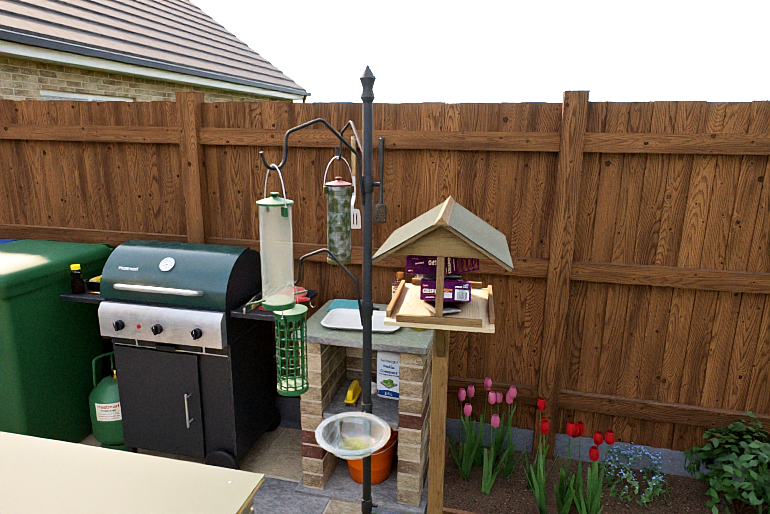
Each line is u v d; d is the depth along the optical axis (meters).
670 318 2.532
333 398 2.586
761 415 2.520
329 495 2.516
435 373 1.798
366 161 1.296
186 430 2.600
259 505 2.467
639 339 2.595
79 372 2.859
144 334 2.461
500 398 2.672
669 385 2.610
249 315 2.383
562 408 2.766
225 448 2.591
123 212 3.120
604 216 2.497
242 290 2.506
